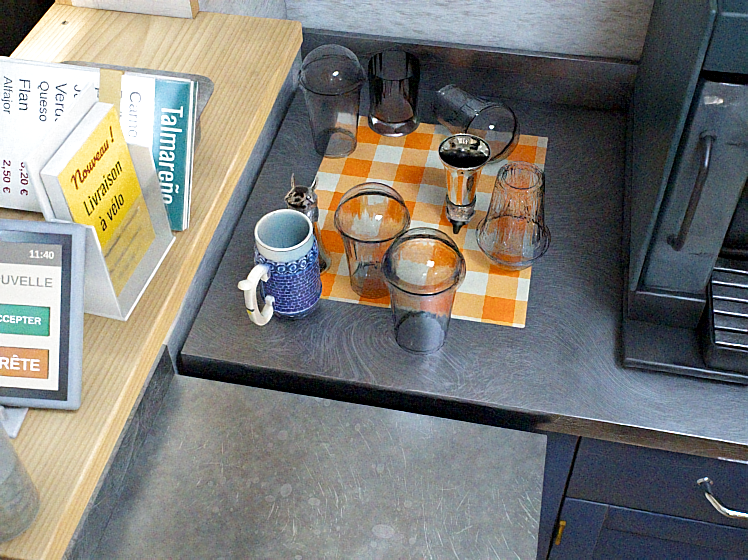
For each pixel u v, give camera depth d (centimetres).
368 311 123.0
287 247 121.3
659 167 102.5
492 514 104.5
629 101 150.2
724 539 127.7
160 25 110.0
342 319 122.1
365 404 122.3
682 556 134.4
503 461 109.2
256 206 137.5
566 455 121.2
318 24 153.9
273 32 108.7
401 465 109.0
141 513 105.3
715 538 128.0
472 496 106.1
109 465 102.8
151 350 77.8
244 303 124.3
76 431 70.8
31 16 118.2
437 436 111.7
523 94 153.4
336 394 118.1
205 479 108.2
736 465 114.9
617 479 122.6
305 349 118.7
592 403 112.3
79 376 70.6
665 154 99.4
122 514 105.3
